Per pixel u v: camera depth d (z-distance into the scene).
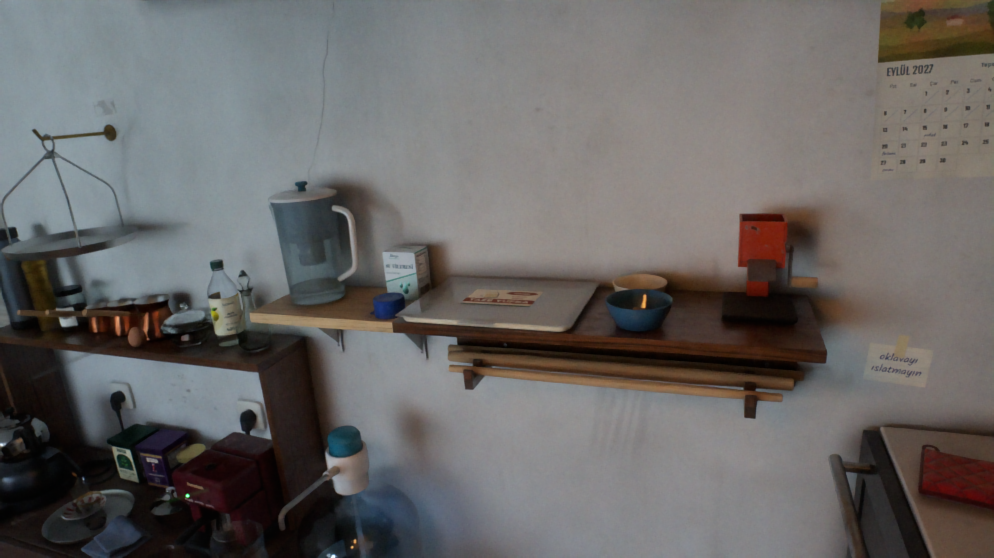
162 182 1.496
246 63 1.316
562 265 1.205
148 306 1.492
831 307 1.058
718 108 1.028
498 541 1.464
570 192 1.157
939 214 0.962
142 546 1.439
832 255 1.034
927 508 0.856
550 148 1.146
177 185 1.483
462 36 1.140
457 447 1.423
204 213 1.479
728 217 1.074
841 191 1.001
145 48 1.397
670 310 1.038
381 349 1.415
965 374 1.015
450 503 1.480
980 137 0.913
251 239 1.452
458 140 1.203
